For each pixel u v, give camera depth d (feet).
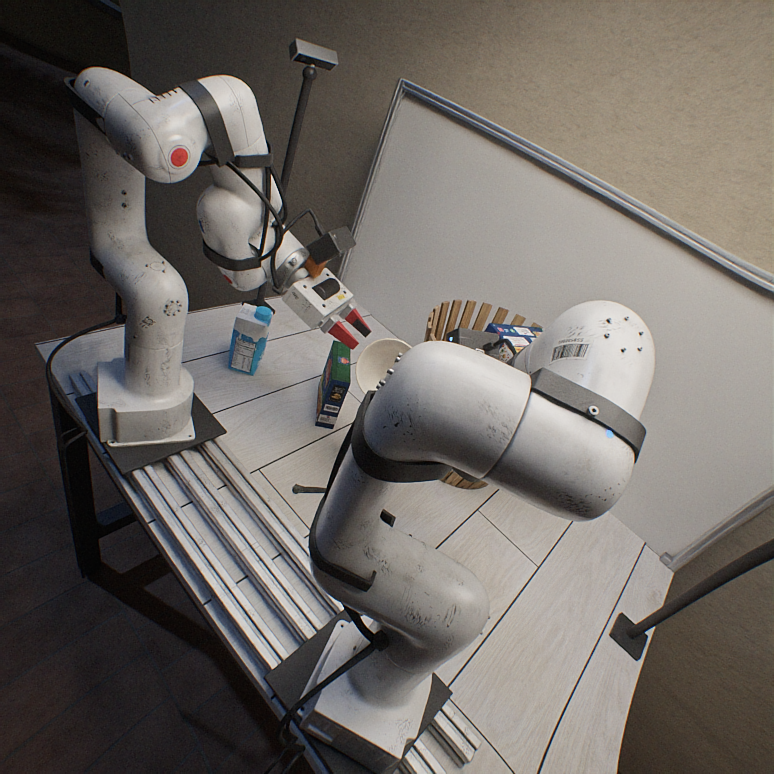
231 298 7.012
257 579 2.118
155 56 6.565
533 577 2.751
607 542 3.192
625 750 4.636
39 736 3.595
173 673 4.035
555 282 3.222
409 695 1.673
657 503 3.194
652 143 3.054
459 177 3.455
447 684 2.113
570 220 3.038
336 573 1.253
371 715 1.588
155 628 4.253
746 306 2.542
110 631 4.103
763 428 2.654
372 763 1.624
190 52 6.016
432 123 3.464
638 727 4.453
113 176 1.870
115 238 2.027
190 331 3.341
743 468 2.779
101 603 4.242
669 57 2.894
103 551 4.597
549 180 3.048
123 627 4.162
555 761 2.017
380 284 4.252
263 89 5.319
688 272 2.683
